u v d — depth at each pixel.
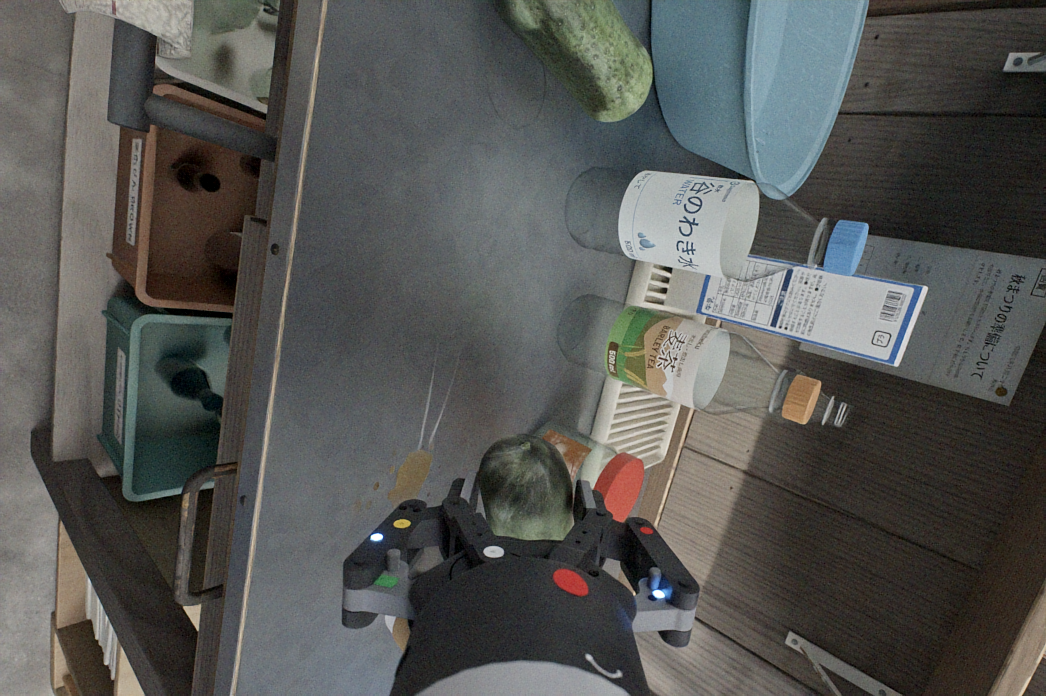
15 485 0.794
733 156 0.433
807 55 0.541
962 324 0.521
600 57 0.305
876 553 0.576
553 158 0.366
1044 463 0.446
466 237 0.325
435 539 0.230
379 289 0.287
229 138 0.264
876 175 0.567
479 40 0.287
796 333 0.474
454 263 0.324
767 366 0.642
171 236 0.745
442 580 0.179
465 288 0.338
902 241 0.550
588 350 0.488
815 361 0.609
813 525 0.615
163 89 0.566
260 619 0.292
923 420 0.546
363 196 0.262
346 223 0.259
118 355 0.673
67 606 0.856
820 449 0.608
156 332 0.767
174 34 0.230
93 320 0.708
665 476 0.727
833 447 0.599
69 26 0.687
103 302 0.711
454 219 0.313
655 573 0.198
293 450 0.275
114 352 0.691
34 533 0.832
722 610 0.684
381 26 0.242
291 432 0.271
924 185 0.541
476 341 0.362
